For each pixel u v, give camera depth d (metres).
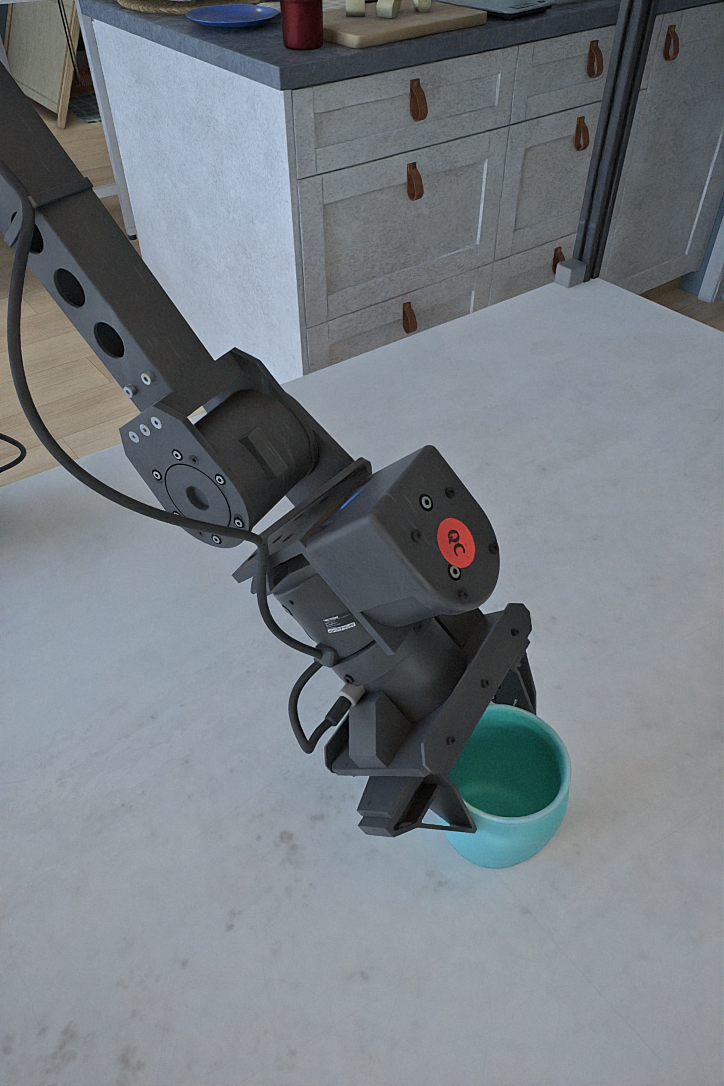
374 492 0.344
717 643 0.593
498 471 0.753
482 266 2.039
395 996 0.418
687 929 0.442
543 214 2.083
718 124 2.334
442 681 0.399
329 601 0.381
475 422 0.815
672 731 0.536
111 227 0.350
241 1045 0.402
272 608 0.623
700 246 2.627
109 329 0.373
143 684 0.569
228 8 1.747
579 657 0.584
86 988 0.422
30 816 0.495
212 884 0.462
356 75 1.512
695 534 0.684
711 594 0.631
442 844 0.478
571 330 0.960
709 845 0.477
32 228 0.318
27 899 0.457
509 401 0.844
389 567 0.329
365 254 1.791
